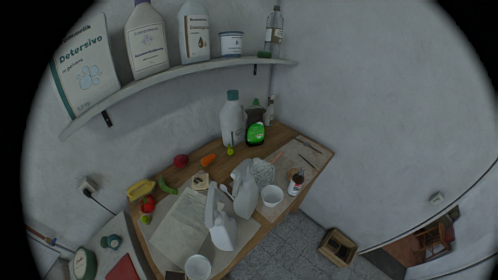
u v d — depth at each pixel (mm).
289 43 566
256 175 594
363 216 908
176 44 304
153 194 512
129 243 360
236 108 606
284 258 1149
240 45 380
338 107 645
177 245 399
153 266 330
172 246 393
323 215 1262
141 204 410
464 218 546
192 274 323
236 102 586
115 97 169
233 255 410
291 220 1403
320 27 403
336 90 593
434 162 366
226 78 588
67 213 188
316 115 773
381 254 1141
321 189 1102
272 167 622
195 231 443
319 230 1345
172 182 566
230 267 383
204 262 374
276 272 1062
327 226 1308
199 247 410
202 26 242
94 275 200
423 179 449
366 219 897
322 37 440
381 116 500
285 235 1295
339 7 267
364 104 532
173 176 588
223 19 335
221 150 727
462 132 181
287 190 576
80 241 258
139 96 333
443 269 427
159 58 232
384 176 646
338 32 373
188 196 530
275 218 510
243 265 1080
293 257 1158
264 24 467
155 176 576
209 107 634
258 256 1146
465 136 172
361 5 200
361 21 264
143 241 376
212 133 758
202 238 432
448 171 306
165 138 539
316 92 680
